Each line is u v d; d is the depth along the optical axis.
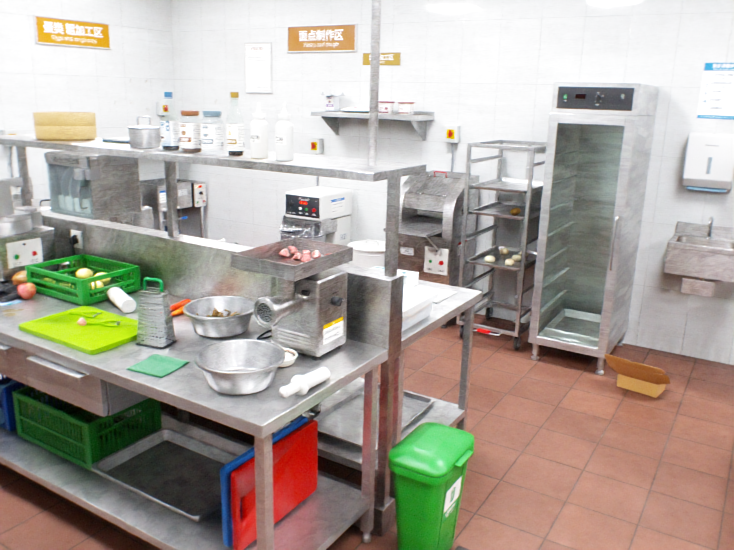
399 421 2.626
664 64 4.264
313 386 2.043
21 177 3.163
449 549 2.511
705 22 4.094
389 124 5.412
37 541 2.521
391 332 2.399
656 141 4.386
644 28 4.281
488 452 3.255
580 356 4.510
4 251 3.029
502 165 4.981
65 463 2.695
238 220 6.512
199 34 6.279
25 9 5.189
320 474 2.814
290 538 2.279
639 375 3.897
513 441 3.365
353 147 5.639
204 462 2.728
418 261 4.960
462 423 3.276
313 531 2.319
